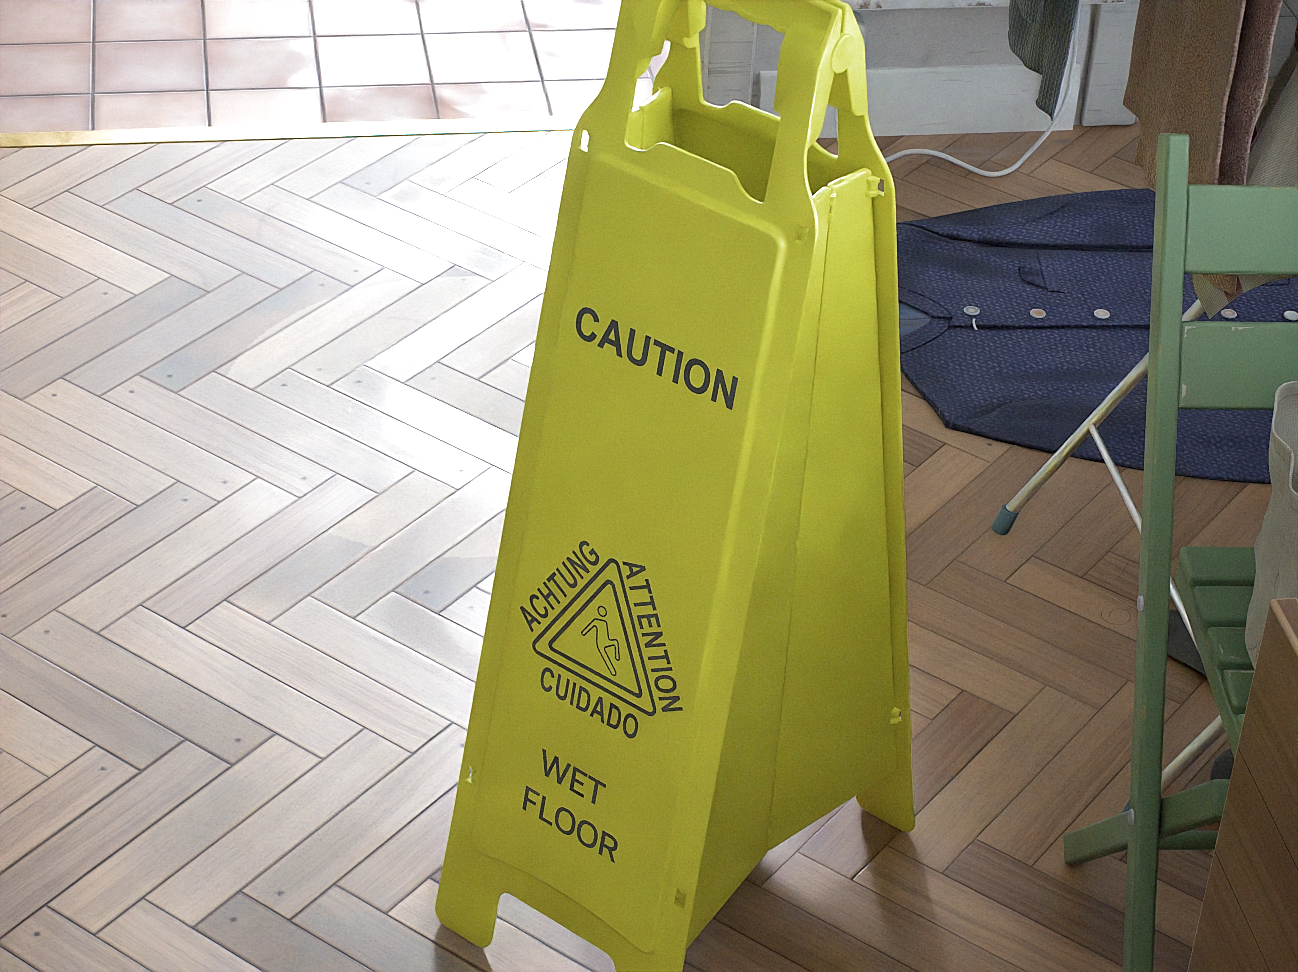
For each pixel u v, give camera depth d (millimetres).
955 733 2912
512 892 2577
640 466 2330
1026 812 2818
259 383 3381
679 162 2227
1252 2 2441
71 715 2869
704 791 2397
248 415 3325
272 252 3630
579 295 2319
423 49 4118
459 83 4037
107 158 3810
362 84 4020
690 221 2227
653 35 2210
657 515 2333
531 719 2489
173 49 4080
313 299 3542
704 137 2358
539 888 2553
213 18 4167
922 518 3220
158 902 2655
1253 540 3216
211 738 2850
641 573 2362
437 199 3762
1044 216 3774
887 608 2566
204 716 2877
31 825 2733
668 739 2395
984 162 3919
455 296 3564
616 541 2369
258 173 3796
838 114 2223
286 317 3504
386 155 3854
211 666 2943
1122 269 3685
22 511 3148
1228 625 2341
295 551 3112
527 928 2650
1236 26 2399
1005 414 3378
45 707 2877
